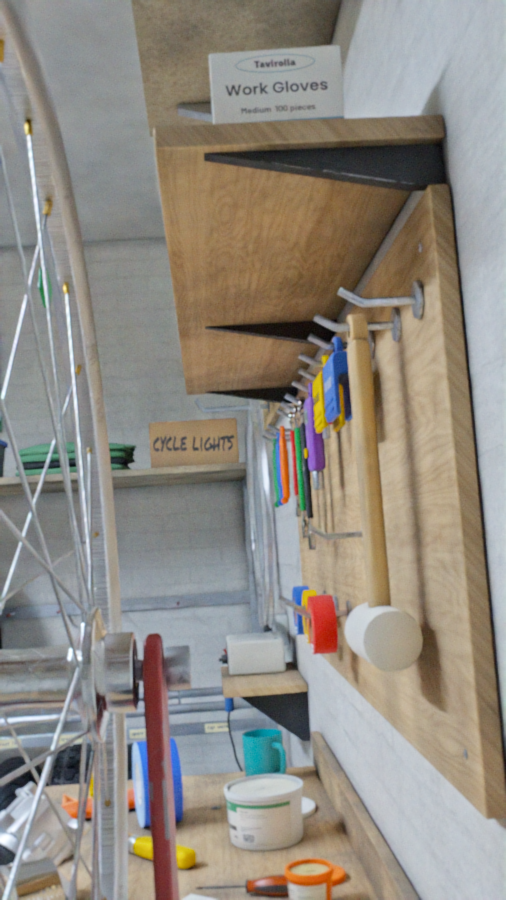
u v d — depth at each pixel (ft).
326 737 5.951
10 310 11.156
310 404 4.142
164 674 1.309
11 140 8.348
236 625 10.870
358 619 2.720
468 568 2.285
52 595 10.808
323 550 5.010
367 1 3.291
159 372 11.158
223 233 3.057
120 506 10.959
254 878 4.202
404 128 2.403
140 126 8.249
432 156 2.440
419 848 3.306
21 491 10.297
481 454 2.293
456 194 2.365
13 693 1.242
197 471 9.130
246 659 7.500
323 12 3.851
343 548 4.274
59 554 10.864
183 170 2.515
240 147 2.392
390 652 2.578
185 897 4.030
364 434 2.763
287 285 3.747
